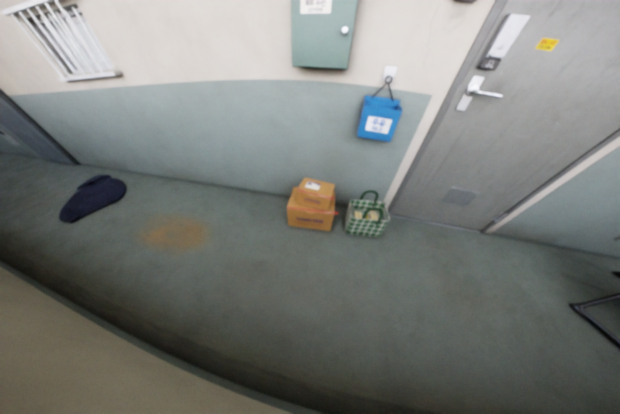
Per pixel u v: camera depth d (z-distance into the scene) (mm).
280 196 1561
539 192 925
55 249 1069
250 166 1392
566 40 489
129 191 1595
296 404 616
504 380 647
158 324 797
